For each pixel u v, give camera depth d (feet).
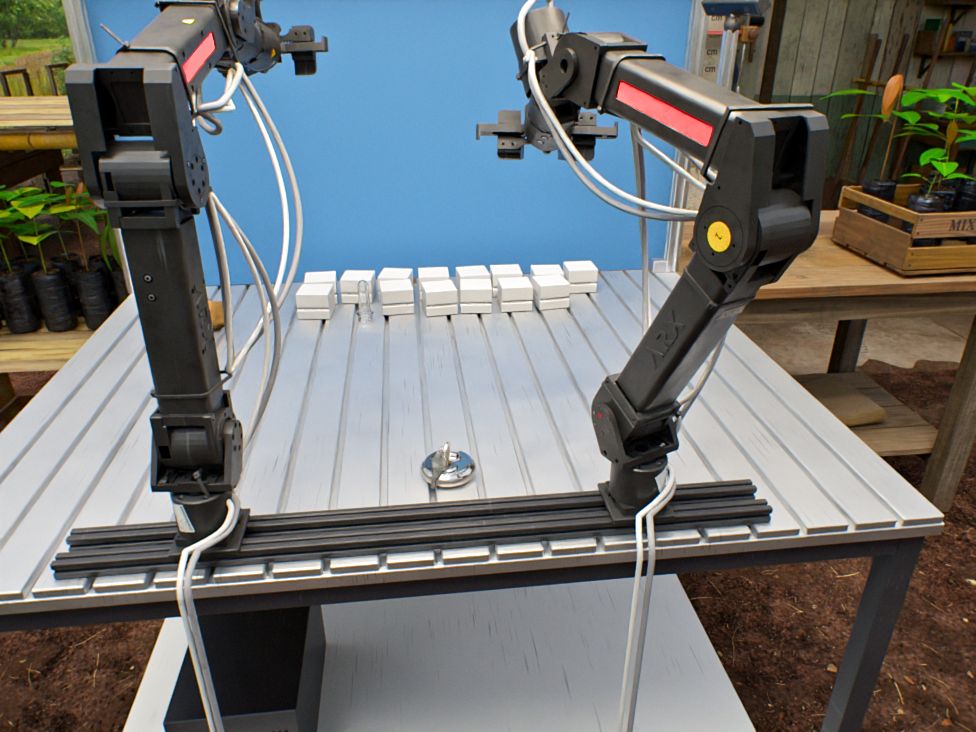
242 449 2.457
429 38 4.485
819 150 1.824
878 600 2.931
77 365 3.856
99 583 2.375
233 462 2.362
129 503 2.780
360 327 4.334
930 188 6.053
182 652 4.856
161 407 2.265
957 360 10.774
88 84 1.868
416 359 3.933
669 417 2.497
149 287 2.102
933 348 11.146
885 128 18.175
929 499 7.424
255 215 4.822
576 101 2.295
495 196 4.967
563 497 2.707
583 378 3.731
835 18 16.885
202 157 2.088
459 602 5.279
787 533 2.649
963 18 17.213
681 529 2.634
